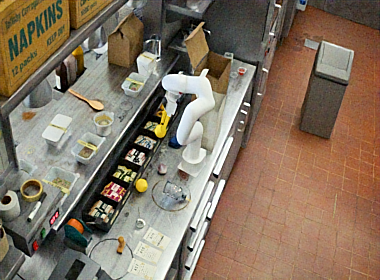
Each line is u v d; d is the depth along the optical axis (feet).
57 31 4.473
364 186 12.726
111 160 8.213
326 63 12.860
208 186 8.326
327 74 12.845
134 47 9.484
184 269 8.412
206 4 9.855
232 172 12.618
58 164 7.293
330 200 12.191
